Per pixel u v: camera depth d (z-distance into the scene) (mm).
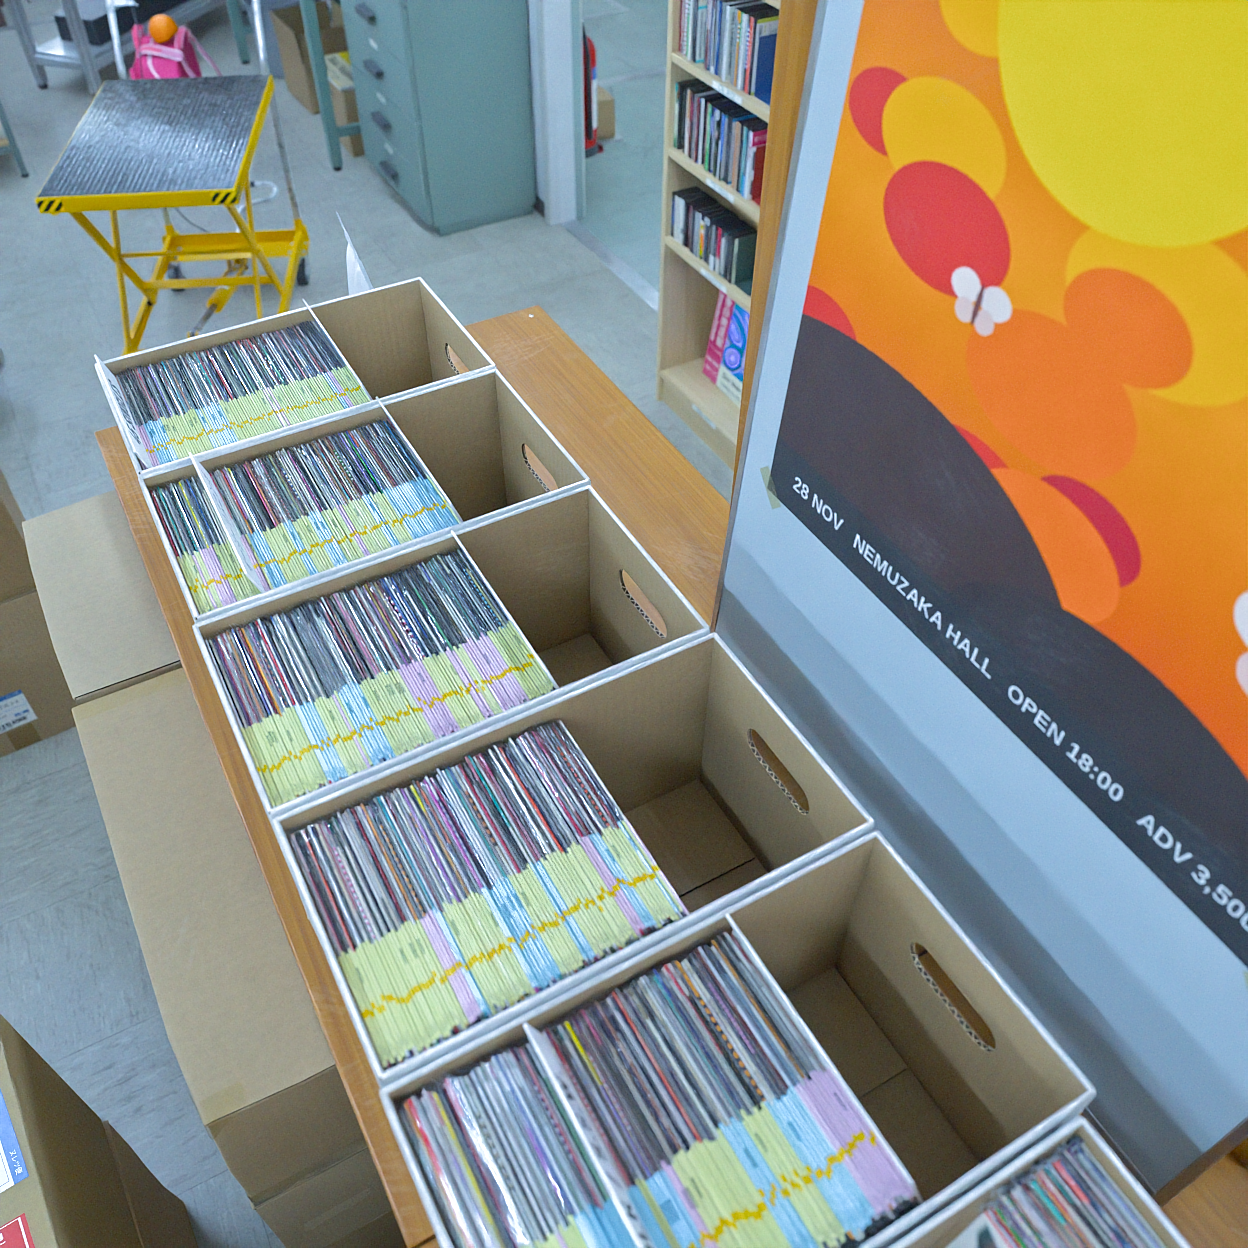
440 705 836
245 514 983
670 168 2597
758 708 844
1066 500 650
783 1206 603
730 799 962
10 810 2137
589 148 3828
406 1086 633
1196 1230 759
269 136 4252
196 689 1086
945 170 653
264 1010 910
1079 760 706
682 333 2954
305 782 785
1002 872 812
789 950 806
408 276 3531
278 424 1075
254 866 1003
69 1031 1838
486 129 3534
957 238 661
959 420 707
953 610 769
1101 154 559
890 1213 597
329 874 734
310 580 911
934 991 750
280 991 922
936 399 720
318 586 909
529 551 1008
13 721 2181
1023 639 718
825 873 743
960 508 732
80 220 2668
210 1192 1669
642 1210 596
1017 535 694
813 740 992
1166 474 584
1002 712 757
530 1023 662
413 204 3707
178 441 1054
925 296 700
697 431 2960
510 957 697
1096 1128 804
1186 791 638
